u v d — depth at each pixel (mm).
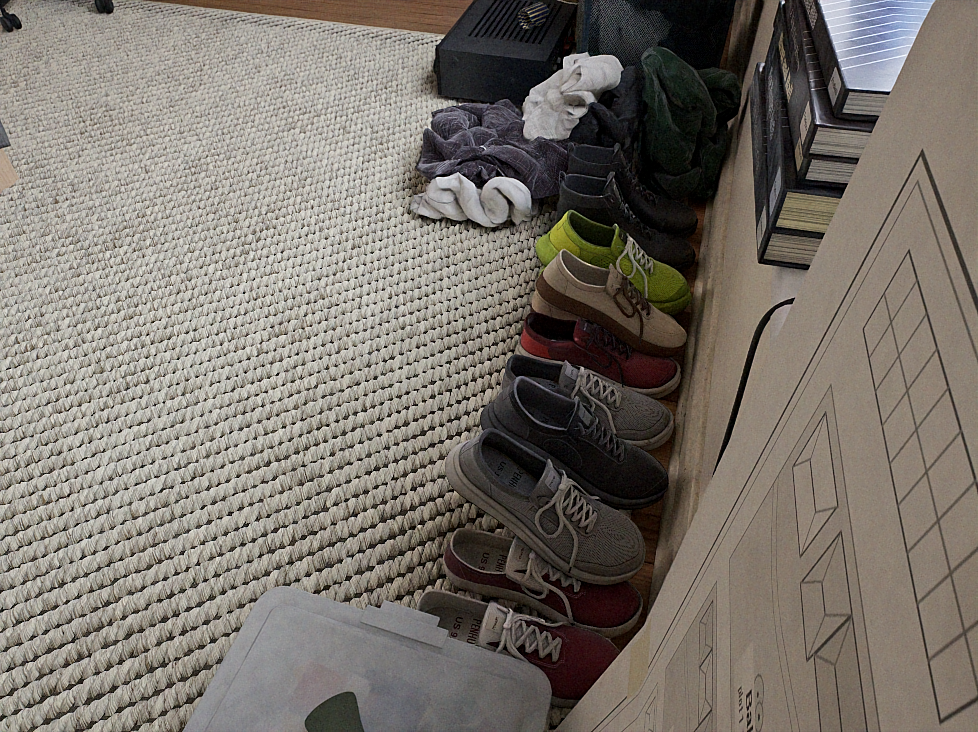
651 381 1261
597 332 1271
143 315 1453
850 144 385
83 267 1562
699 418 1111
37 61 2289
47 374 1349
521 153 1585
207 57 2295
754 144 533
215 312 1476
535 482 991
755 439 358
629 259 1304
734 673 321
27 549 1092
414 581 1054
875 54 396
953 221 195
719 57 1814
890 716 180
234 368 1351
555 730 857
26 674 971
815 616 240
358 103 2078
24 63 2277
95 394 1313
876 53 397
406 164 1852
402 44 2343
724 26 1759
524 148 1628
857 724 197
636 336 1265
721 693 336
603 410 1190
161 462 1211
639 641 610
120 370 1349
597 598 976
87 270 1565
